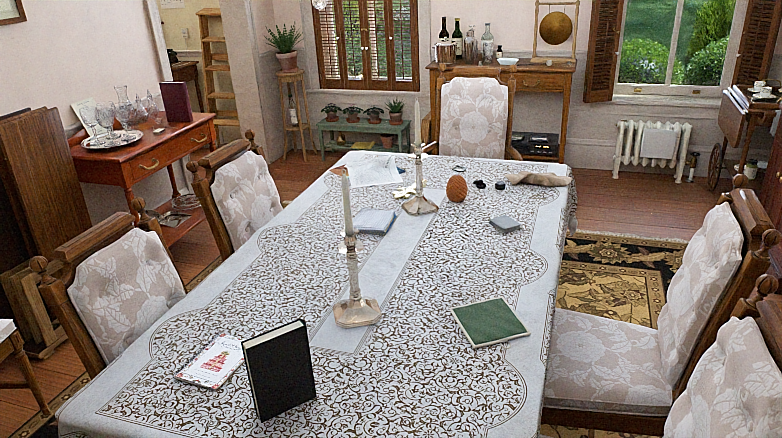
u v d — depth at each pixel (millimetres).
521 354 1349
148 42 3358
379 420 1184
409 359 1353
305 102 4773
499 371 1301
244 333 1473
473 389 1253
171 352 1416
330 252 1839
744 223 1420
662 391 1590
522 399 1217
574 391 1610
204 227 3776
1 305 2541
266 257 1829
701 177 4145
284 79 4569
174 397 1272
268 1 4562
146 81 3376
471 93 2871
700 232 1616
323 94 4830
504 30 4161
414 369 1321
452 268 1716
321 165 4728
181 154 3105
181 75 4897
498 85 2839
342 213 2099
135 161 2779
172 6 4915
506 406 1203
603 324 1863
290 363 1178
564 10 3847
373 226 1937
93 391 1296
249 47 4379
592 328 1845
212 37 4841
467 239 1875
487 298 1566
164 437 1162
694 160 4011
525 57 4185
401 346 1398
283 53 4544
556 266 1685
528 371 1294
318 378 1308
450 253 1798
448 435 1140
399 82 4564
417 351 1378
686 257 1615
